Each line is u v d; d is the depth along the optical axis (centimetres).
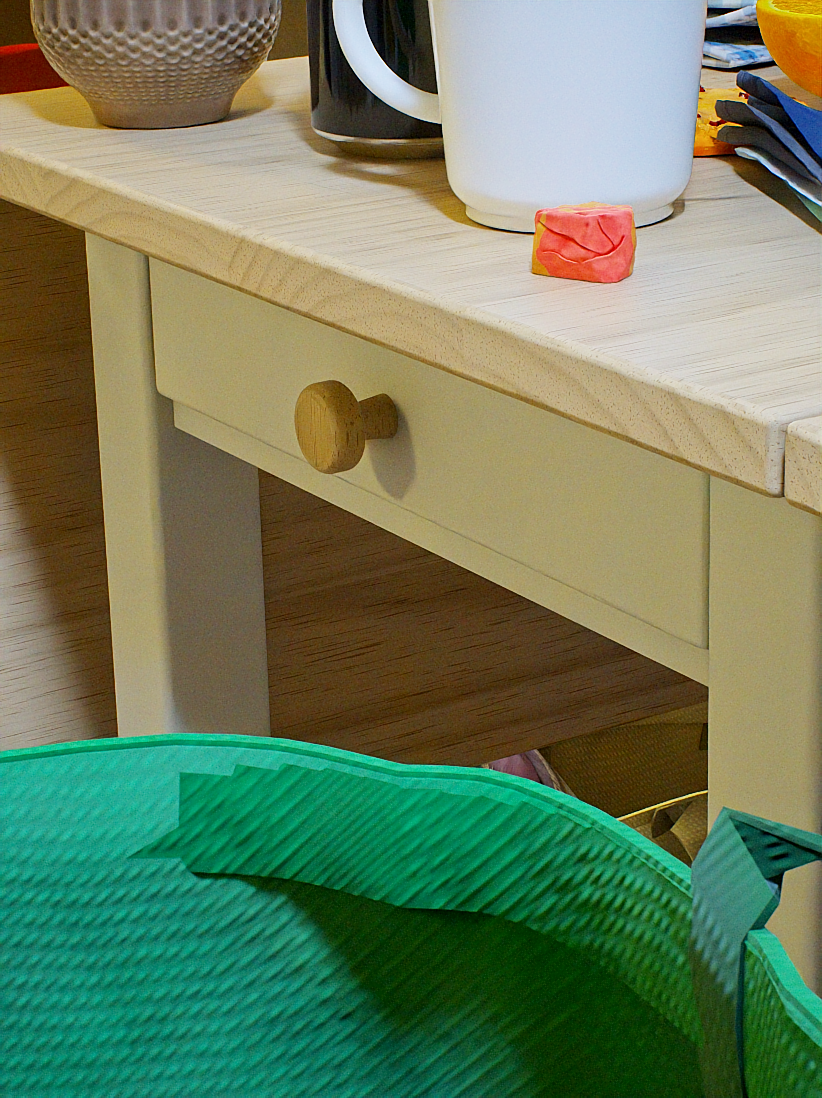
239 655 105.3
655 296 72.2
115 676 107.4
